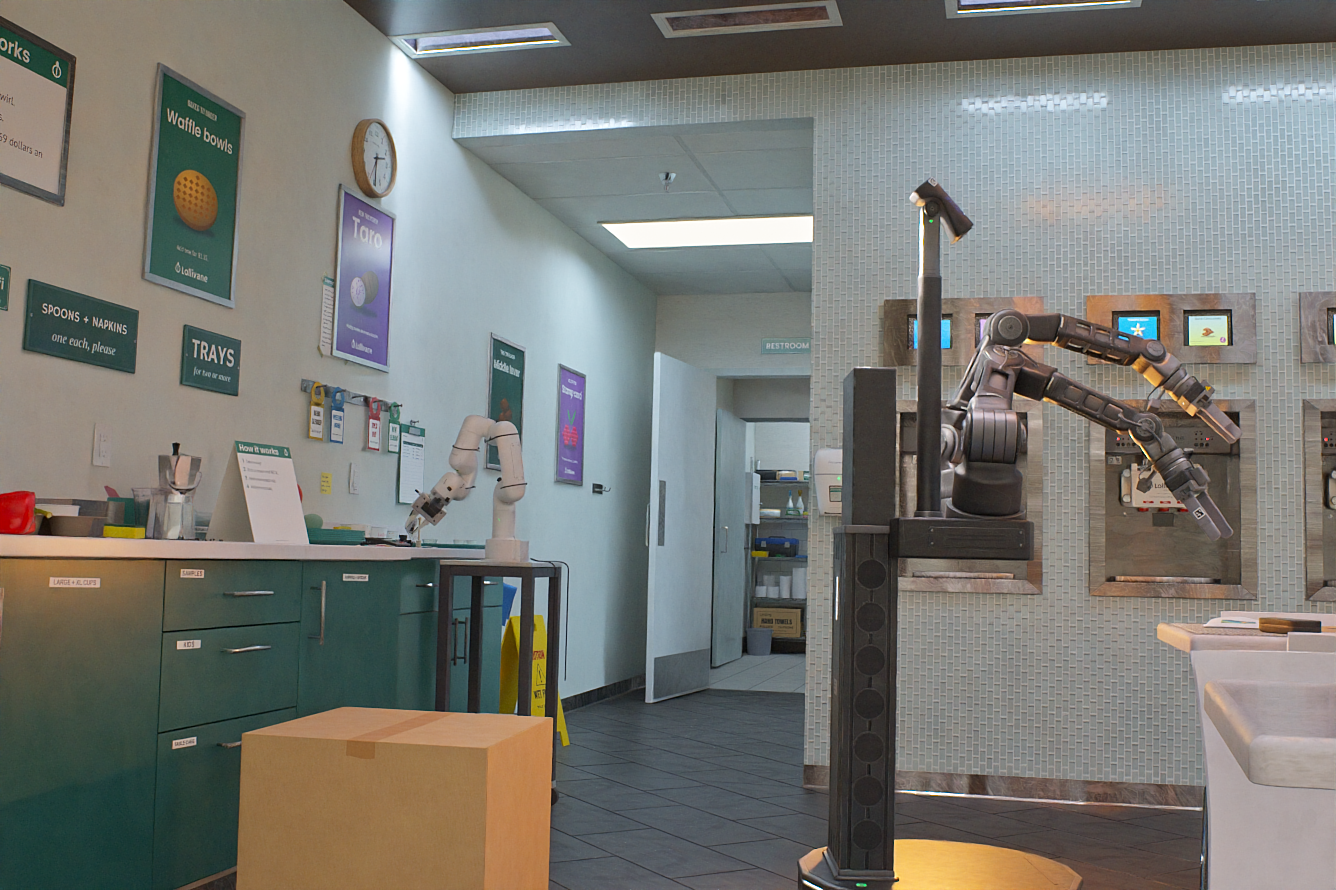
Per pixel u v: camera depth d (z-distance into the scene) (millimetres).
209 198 3978
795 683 9401
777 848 4035
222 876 3090
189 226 3880
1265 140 4925
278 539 3450
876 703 2663
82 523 2675
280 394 4403
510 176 6347
